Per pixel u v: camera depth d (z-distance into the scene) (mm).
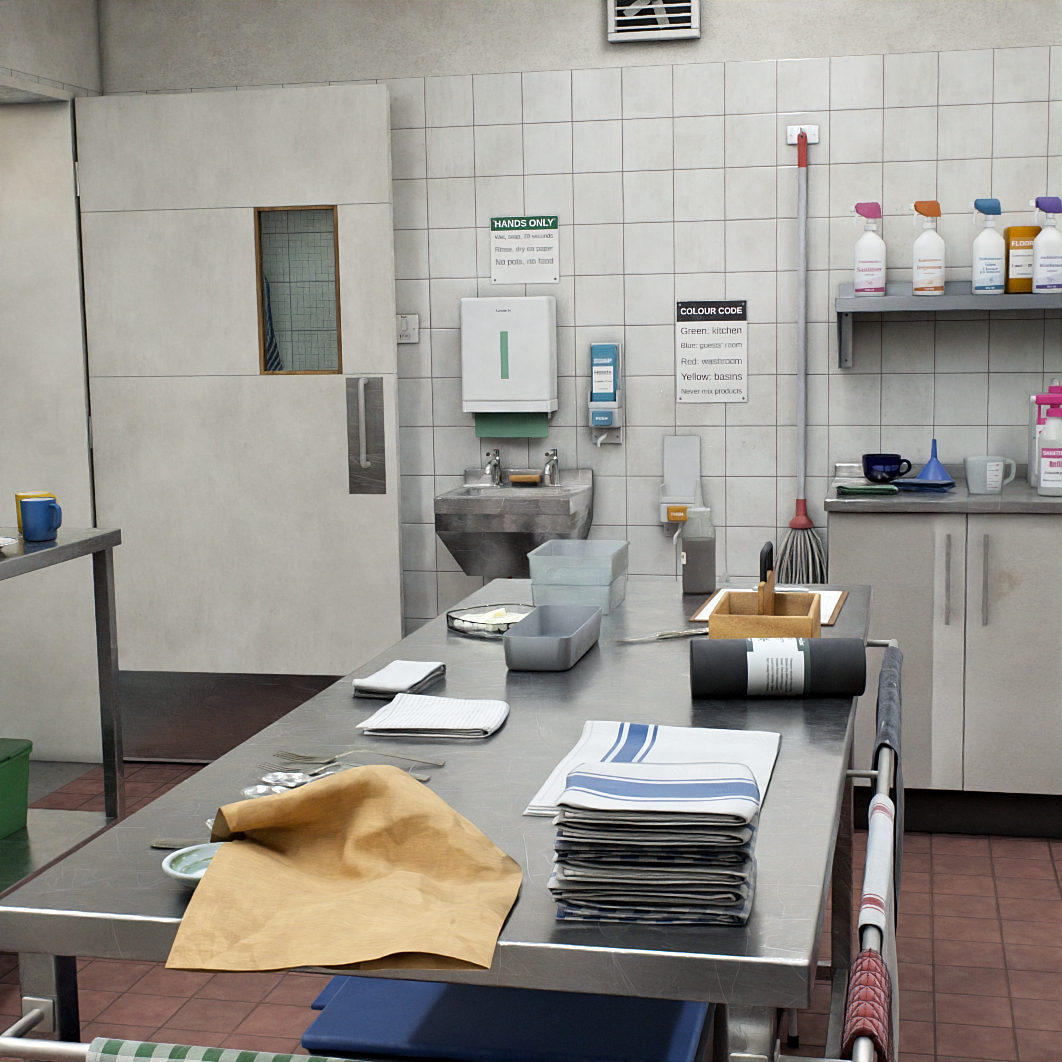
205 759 5306
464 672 2360
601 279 5033
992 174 4753
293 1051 3240
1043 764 4358
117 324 5175
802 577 4935
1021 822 4453
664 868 1386
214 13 5190
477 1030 2010
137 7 5241
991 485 4412
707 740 1933
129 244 5134
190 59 5225
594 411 4997
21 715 5402
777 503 5005
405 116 5100
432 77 5067
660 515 4997
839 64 4805
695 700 2167
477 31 5019
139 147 5089
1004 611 4330
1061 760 4347
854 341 4895
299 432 5112
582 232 5028
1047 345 4780
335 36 5116
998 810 4463
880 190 4825
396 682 2236
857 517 4381
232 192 5053
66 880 1516
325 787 1505
